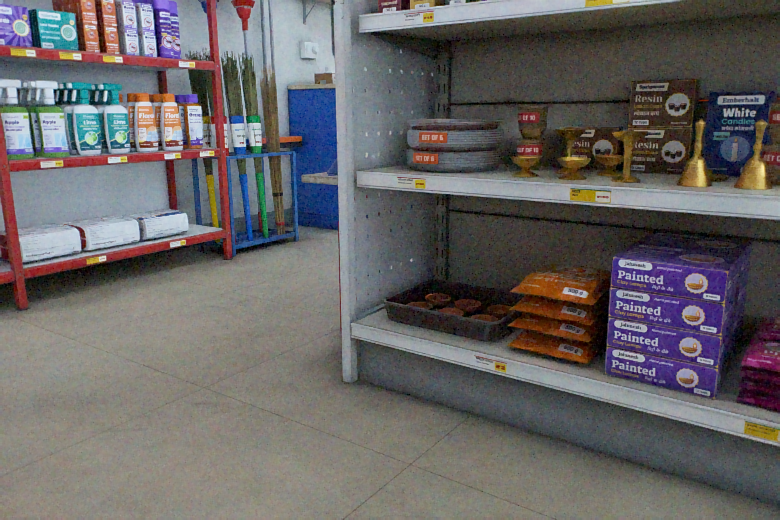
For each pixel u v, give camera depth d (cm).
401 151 172.8
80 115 226.2
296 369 163.4
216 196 325.3
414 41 156.8
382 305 163.7
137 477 115.8
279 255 293.5
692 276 107.8
